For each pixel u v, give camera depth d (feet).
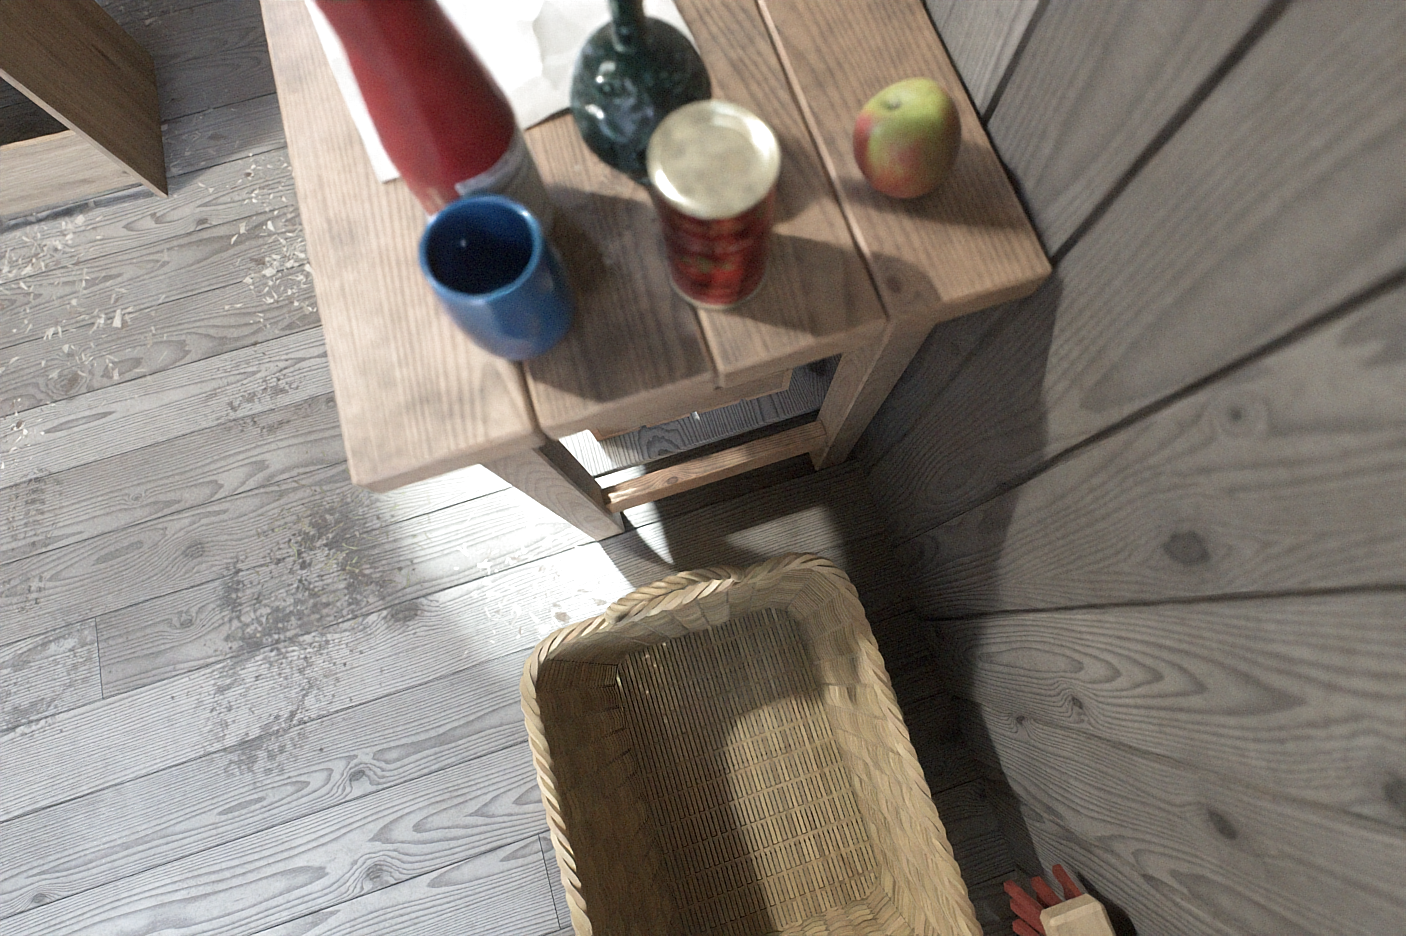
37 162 3.950
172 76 4.644
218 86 4.623
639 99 1.329
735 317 1.545
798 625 3.711
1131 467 1.584
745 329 1.538
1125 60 1.245
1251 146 1.063
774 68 1.713
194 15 4.771
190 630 3.738
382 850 3.467
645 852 3.224
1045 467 2.007
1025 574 2.295
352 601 3.773
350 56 1.061
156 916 3.397
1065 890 2.470
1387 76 0.860
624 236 1.599
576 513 3.055
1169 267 1.294
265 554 3.840
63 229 4.355
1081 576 1.948
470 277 1.460
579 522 3.249
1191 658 1.585
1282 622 1.292
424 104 1.126
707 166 1.225
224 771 3.561
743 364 1.522
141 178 4.220
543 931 3.376
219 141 4.515
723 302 1.517
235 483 3.942
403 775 3.554
